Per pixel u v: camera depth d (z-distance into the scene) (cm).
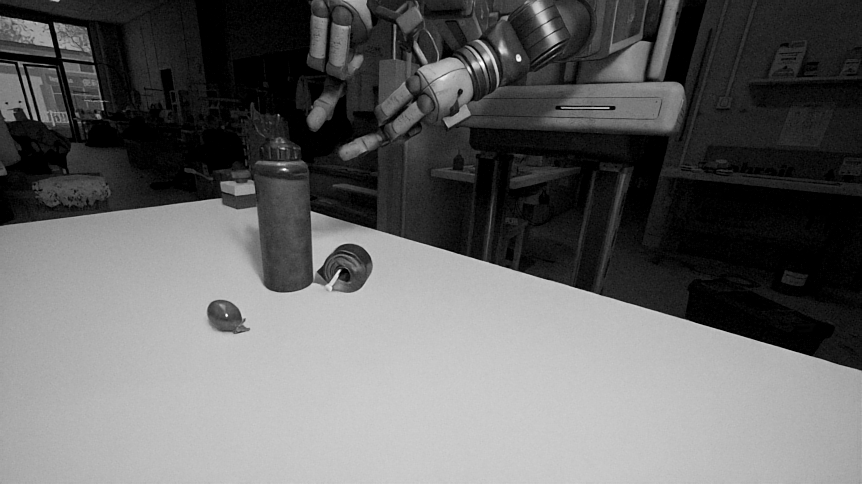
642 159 564.3
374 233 65.8
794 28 252.7
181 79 894.6
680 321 39.4
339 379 28.1
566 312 40.2
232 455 21.3
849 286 258.3
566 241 339.1
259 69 894.6
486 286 45.9
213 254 52.2
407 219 208.7
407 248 58.6
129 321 34.5
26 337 31.4
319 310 38.1
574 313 40.0
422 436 23.3
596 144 87.5
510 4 96.7
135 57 1083.2
